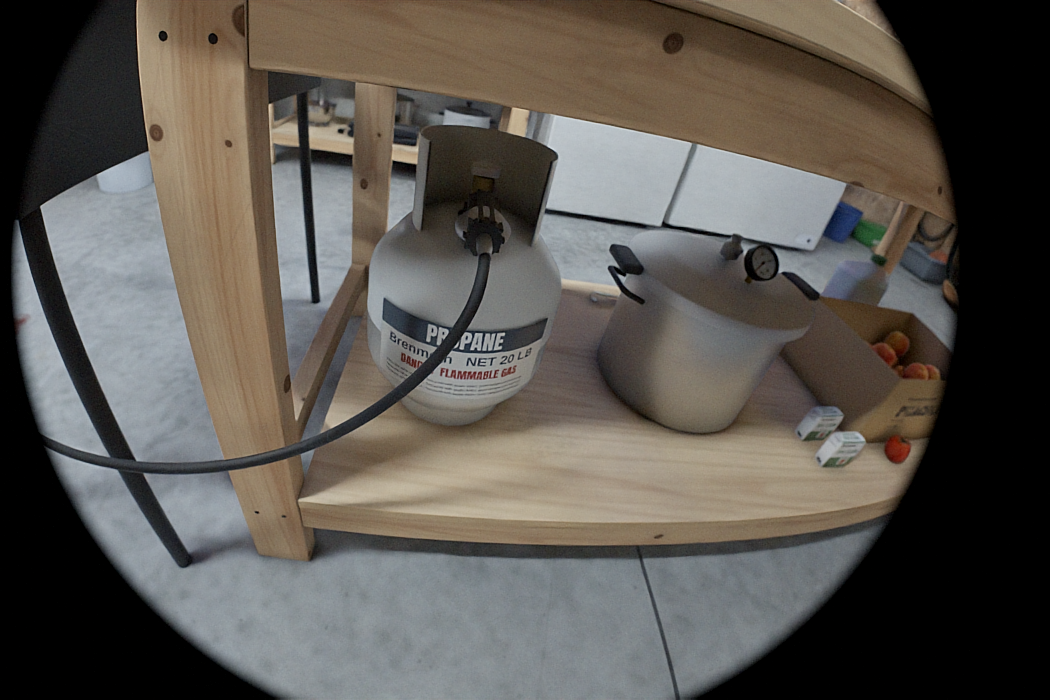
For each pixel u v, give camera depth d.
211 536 0.626
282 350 0.429
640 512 0.604
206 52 0.264
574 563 0.706
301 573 0.612
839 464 0.721
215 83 0.275
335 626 0.555
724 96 0.293
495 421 0.718
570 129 2.008
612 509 0.603
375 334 0.611
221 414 0.444
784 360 1.035
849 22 0.235
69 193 1.553
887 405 0.731
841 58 0.251
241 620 0.527
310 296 1.260
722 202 2.296
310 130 2.206
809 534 0.796
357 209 1.050
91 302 1.036
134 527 0.594
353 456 0.610
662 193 2.189
